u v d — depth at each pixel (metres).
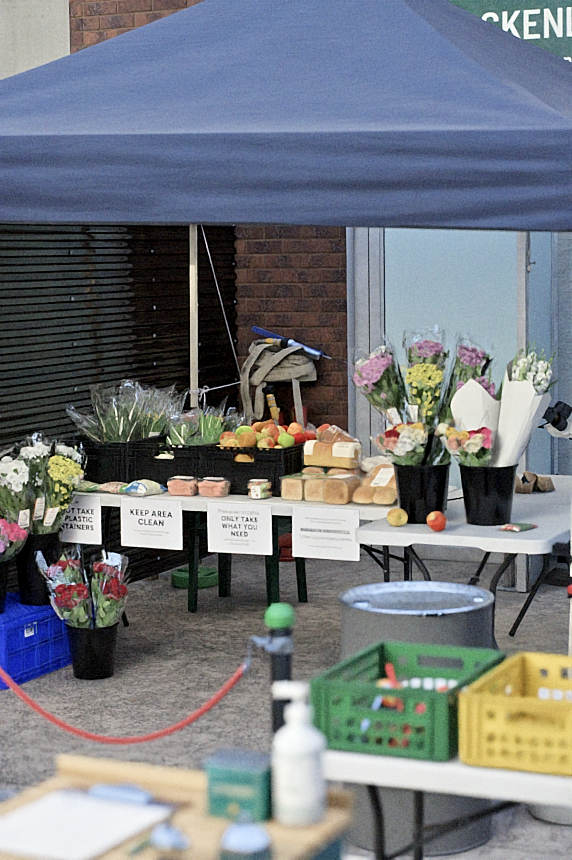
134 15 10.600
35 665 7.462
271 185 5.677
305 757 2.606
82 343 10.959
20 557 7.572
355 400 10.357
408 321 10.173
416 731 3.702
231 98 6.196
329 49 6.360
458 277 10.023
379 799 3.815
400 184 5.486
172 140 5.831
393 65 6.099
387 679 4.006
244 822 2.485
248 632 8.309
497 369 9.979
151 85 6.446
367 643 5.180
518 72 6.518
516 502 7.263
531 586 9.199
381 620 5.143
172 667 7.621
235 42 6.621
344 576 9.720
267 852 2.471
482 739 3.516
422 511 6.701
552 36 9.526
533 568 9.329
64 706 6.979
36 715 6.846
